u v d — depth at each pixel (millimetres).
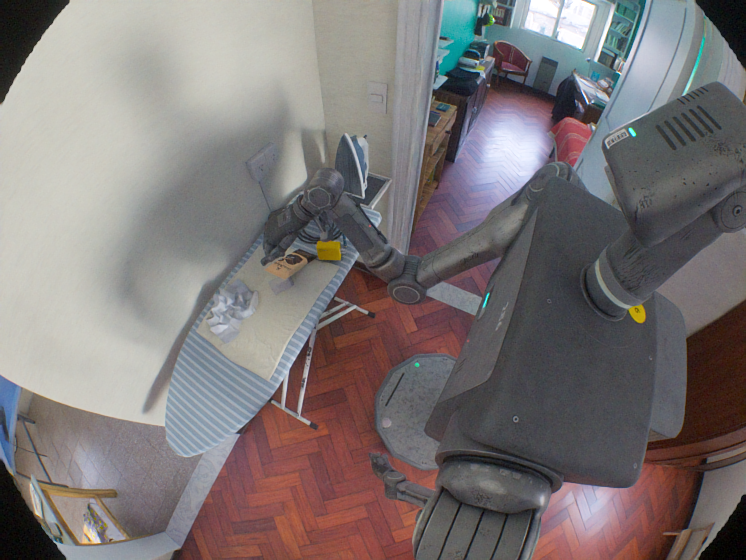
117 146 359
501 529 158
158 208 528
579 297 227
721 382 545
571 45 3021
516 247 387
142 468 1103
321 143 1079
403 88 773
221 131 607
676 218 98
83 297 388
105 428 1177
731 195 70
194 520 1001
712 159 66
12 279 196
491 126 3058
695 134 78
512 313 255
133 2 189
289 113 816
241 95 602
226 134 628
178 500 1048
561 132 2415
